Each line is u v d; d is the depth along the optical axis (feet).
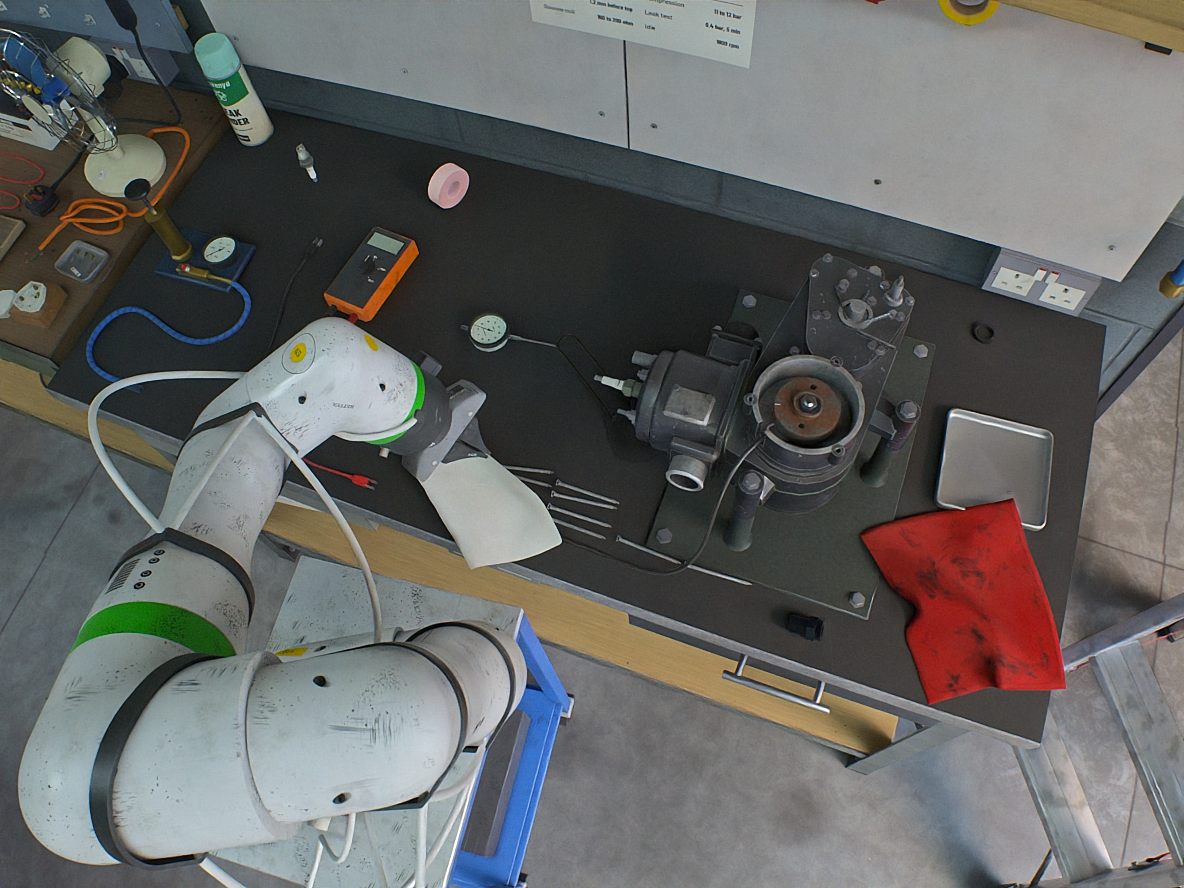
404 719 1.725
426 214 4.727
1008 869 5.737
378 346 2.972
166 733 1.697
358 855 3.503
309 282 4.578
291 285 4.577
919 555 3.732
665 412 3.336
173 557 2.211
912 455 3.953
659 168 4.538
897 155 3.724
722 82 3.738
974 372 4.118
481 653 2.646
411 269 4.571
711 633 3.662
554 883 5.906
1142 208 3.434
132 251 4.835
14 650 6.837
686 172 4.490
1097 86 3.049
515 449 4.084
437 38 4.112
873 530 3.775
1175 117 3.016
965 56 3.172
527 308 4.420
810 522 3.825
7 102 4.972
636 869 5.916
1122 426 7.124
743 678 3.884
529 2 3.725
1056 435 3.951
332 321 2.850
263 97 5.207
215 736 1.689
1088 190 3.473
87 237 4.833
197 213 4.847
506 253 4.578
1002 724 3.419
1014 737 3.395
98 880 6.031
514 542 3.863
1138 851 5.705
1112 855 5.712
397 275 4.483
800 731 5.634
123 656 1.888
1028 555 3.701
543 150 4.745
